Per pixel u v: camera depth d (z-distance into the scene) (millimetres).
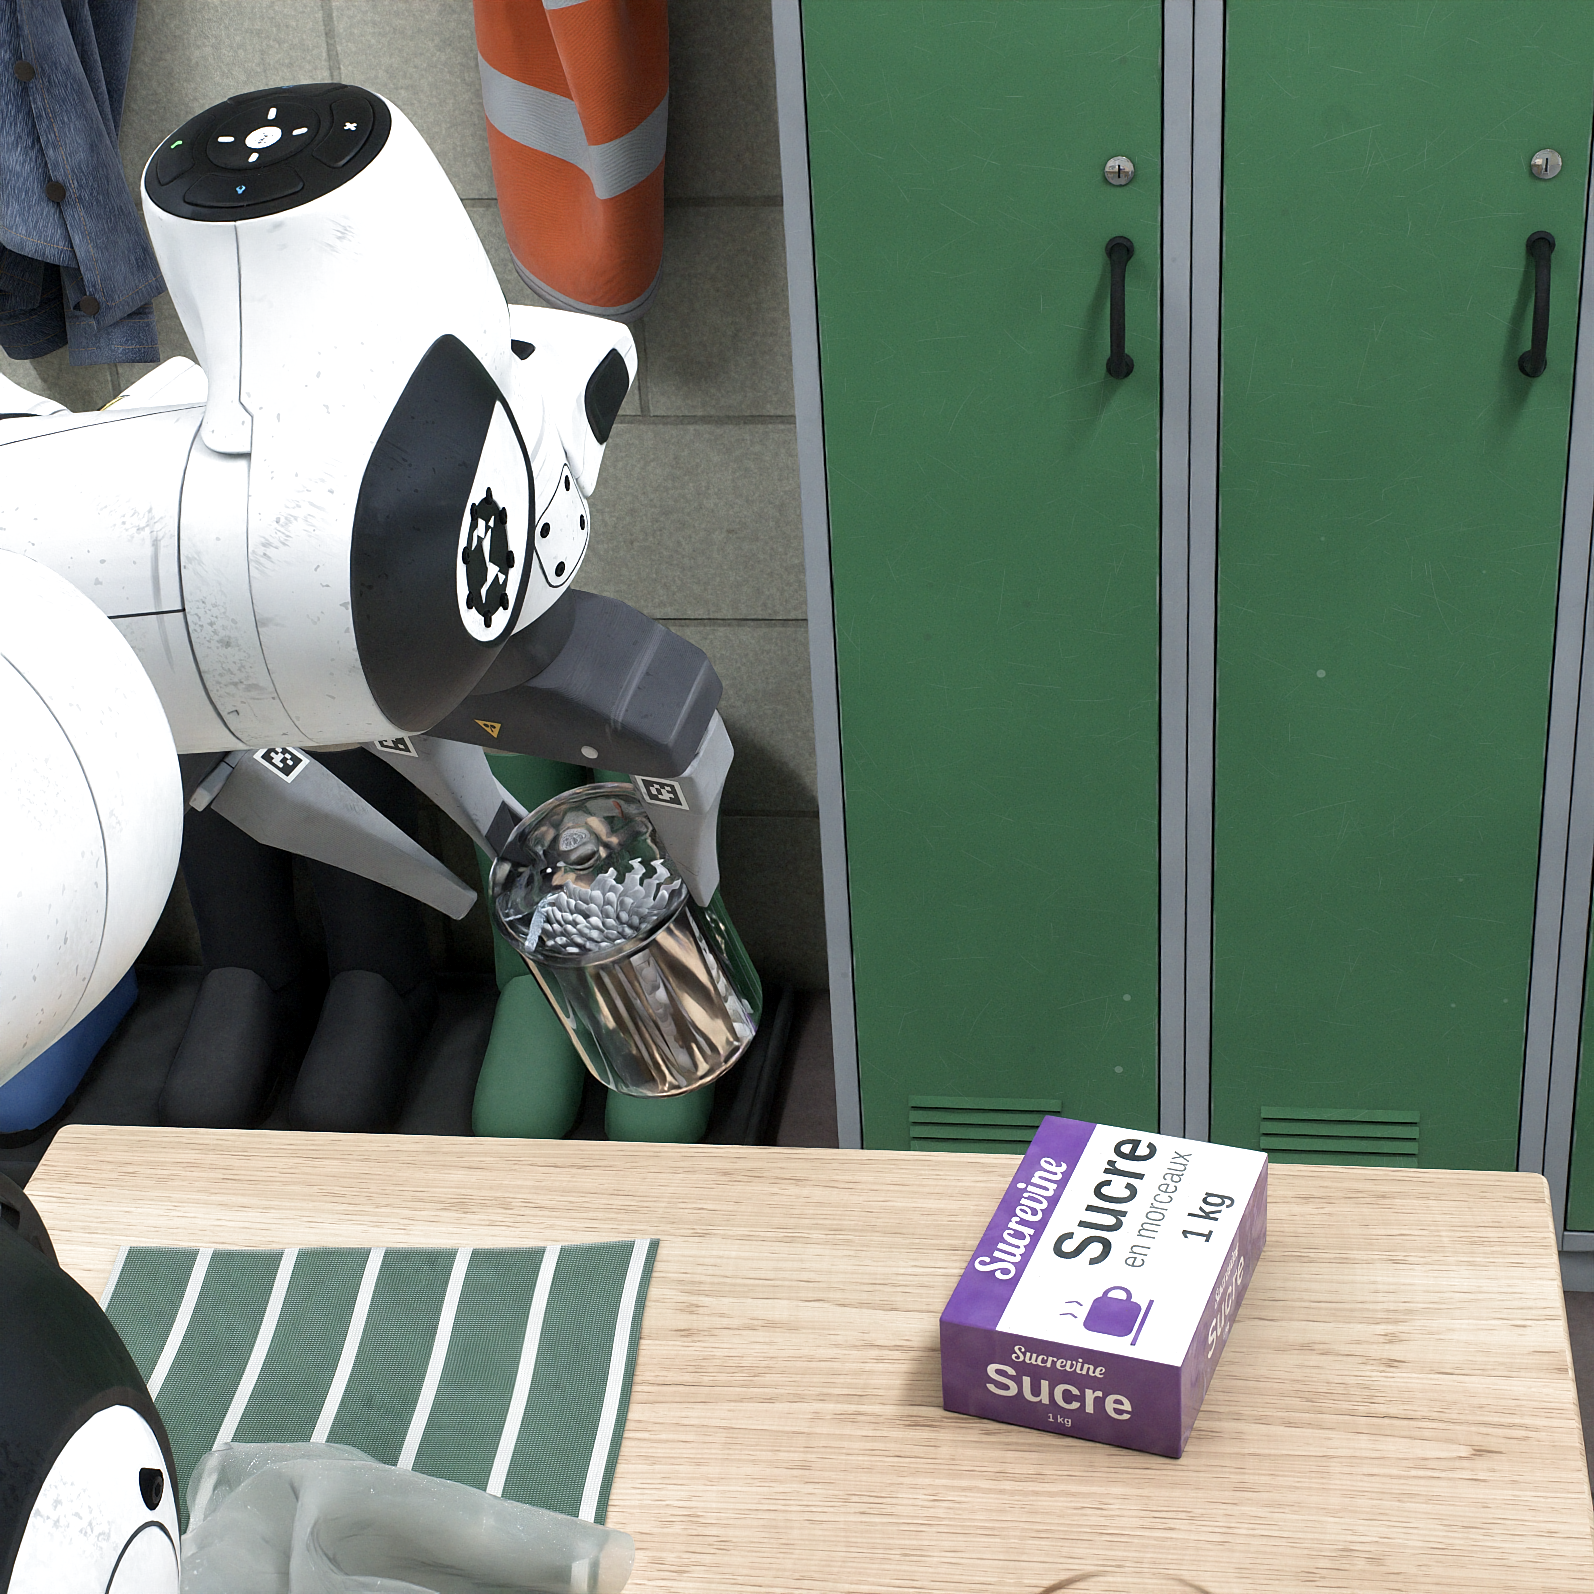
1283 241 2235
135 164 2809
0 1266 487
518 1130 2882
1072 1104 2631
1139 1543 1363
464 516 812
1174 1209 1482
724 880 3101
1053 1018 2591
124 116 2788
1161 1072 2603
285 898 3031
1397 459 2306
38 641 592
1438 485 2312
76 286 2750
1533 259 2218
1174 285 2262
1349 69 2169
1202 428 2314
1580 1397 2549
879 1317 1510
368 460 799
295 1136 1673
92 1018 3067
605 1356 1493
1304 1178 1589
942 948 2571
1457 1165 2609
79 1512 468
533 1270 1556
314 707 811
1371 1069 2573
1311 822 2466
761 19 2666
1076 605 2400
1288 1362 1464
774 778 3035
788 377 2825
